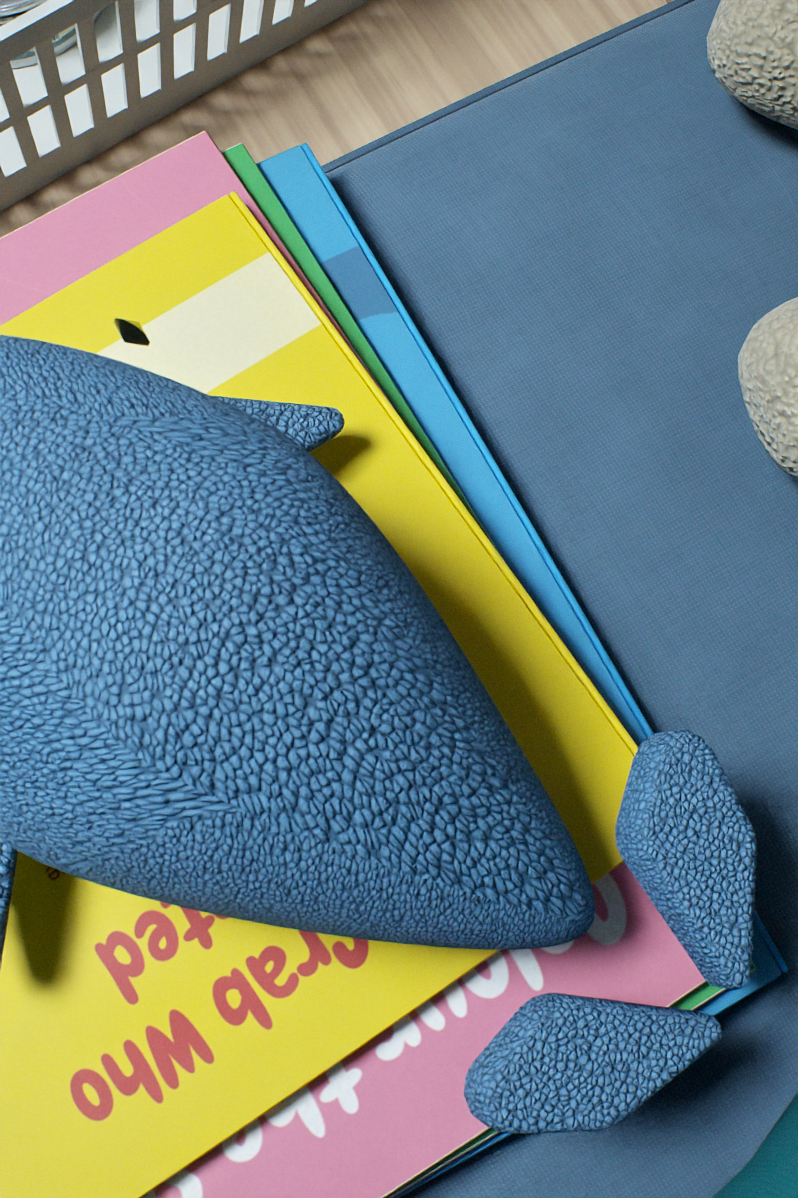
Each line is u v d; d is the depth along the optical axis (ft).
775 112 1.511
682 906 1.174
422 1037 1.243
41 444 0.926
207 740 0.925
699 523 1.467
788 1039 1.344
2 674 0.920
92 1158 1.176
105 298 1.371
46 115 1.923
